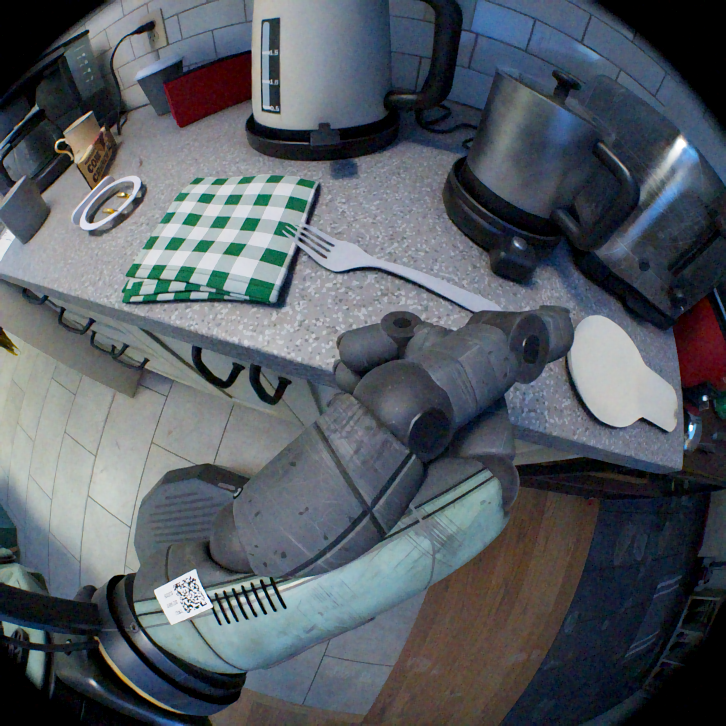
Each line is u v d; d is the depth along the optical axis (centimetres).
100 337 67.5
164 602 5.1
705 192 6.1
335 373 14.4
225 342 18.9
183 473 78.9
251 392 66.8
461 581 89.6
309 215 22.1
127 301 18.8
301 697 68.7
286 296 19.6
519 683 67.1
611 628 71.1
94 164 22.8
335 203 22.6
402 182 24.0
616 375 18.1
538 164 13.2
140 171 25.7
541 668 69.2
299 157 24.3
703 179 5.5
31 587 7.9
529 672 69.3
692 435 21.1
